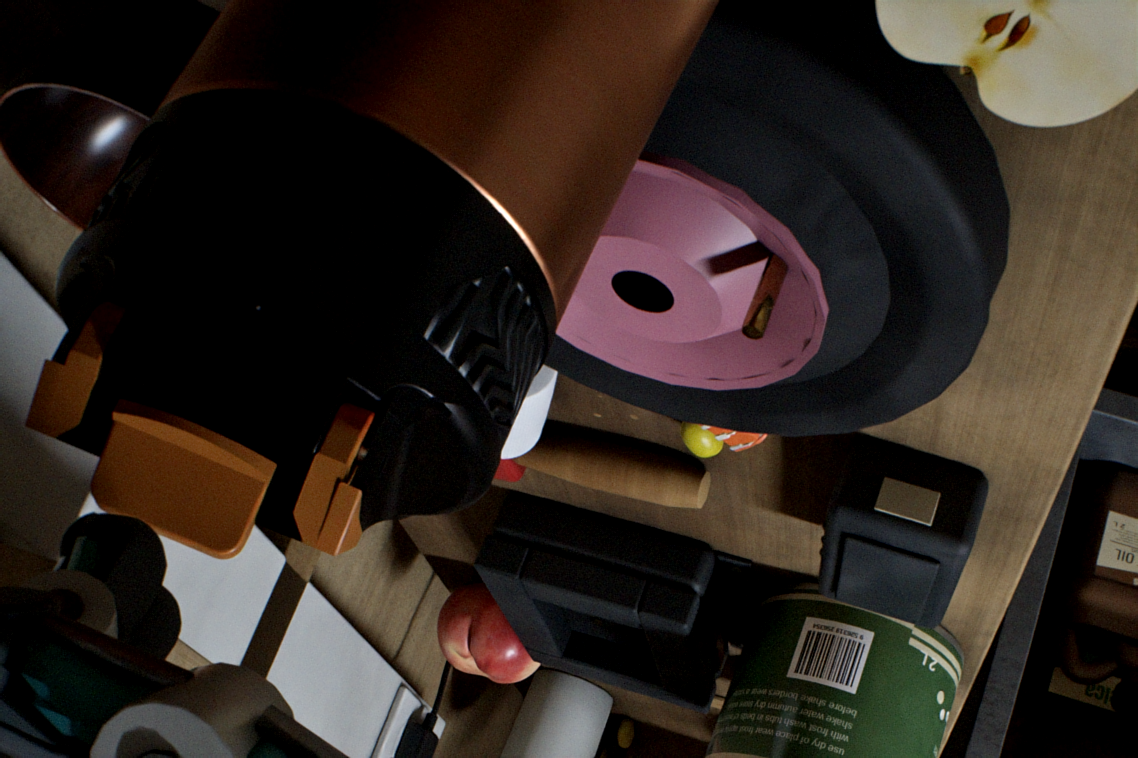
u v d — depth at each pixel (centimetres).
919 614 62.0
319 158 13.6
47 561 39.4
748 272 39.1
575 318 45.7
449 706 127.0
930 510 54.9
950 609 72.2
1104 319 41.8
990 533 61.2
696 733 124.3
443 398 14.7
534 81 15.0
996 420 51.0
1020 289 42.1
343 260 13.6
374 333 13.8
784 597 76.3
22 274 52.4
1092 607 112.0
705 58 30.8
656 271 39.3
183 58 37.8
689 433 59.3
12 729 7.3
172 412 13.4
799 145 33.7
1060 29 26.4
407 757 103.9
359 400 14.1
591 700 118.7
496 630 93.5
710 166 34.5
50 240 53.4
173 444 13.4
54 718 7.4
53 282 54.7
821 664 72.8
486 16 14.5
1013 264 40.9
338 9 14.0
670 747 134.6
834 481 62.0
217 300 13.3
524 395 17.2
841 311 39.6
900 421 54.1
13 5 45.1
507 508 77.9
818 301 38.5
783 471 63.0
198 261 13.1
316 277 13.4
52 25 47.7
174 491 13.5
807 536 69.6
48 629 7.5
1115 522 113.8
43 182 44.0
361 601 99.9
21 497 52.9
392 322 14.0
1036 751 145.4
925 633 73.8
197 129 13.7
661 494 64.8
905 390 43.5
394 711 102.6
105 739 7.3
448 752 130.9
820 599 74.3
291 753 7.7
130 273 13.2
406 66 14.0
